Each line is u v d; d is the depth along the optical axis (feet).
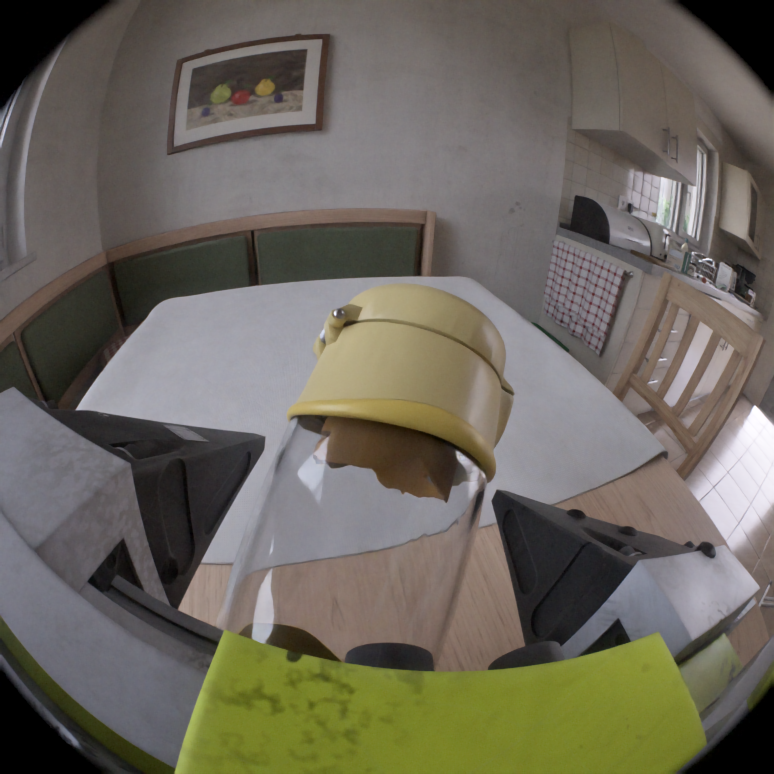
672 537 0.714
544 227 4.295
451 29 2.181
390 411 0.254
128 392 1.196
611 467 0.991
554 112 3.124
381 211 3.573
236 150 2.807
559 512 0.256
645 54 1.404
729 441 4.499
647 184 3.984
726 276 4.429
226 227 3.197
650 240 3.632
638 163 3.606
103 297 2.803
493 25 2.109
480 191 3.813
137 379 1.286
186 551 0.167
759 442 4.349
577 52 2.203
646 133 2.418
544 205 4.073
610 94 2.233
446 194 3.767
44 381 1.719
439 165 3.507
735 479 3.574
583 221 3.810
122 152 2.179
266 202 3.321
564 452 1.059
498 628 0.583
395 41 2.275
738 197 3.516
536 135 3.364
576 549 0.178
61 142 1.121
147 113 1.992
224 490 0.231
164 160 2.534
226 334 1.693
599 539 0.189
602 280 3.473
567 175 3.804
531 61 2.541
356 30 2.076
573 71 2.558
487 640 0.560
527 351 1.653
